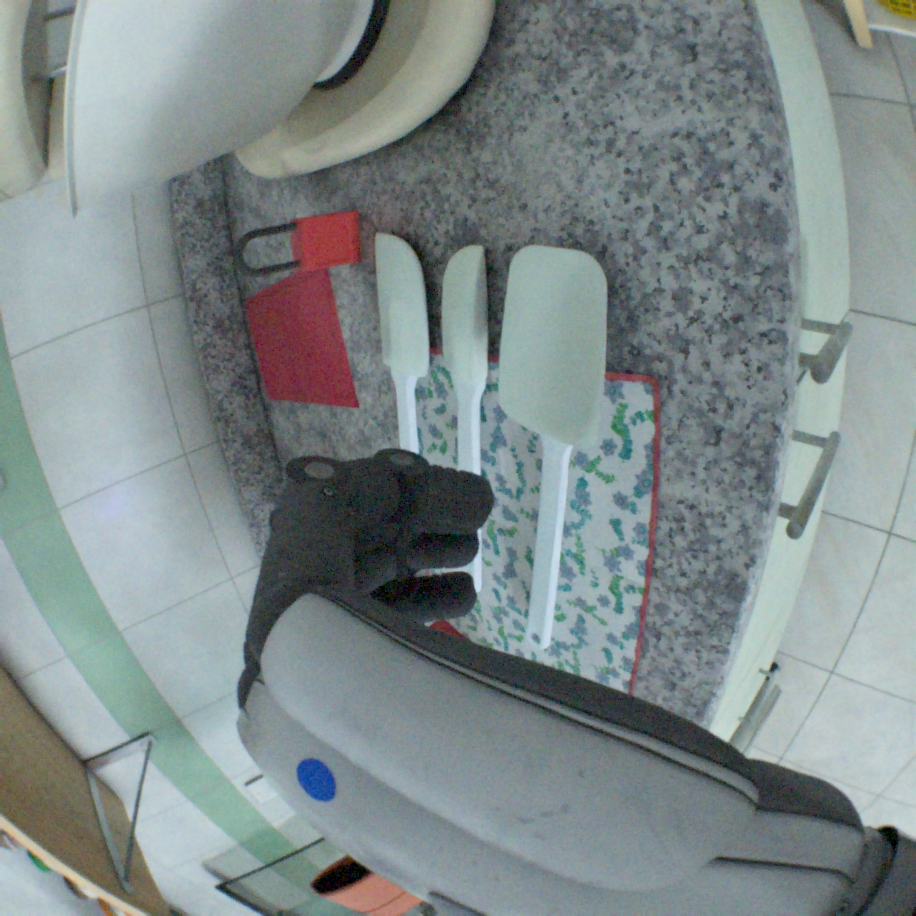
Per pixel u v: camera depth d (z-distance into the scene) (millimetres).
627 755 58
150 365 525
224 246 532
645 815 52
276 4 118
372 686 70
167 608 600
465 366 268
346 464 141
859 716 884
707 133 139
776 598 564
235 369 587
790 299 145
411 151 257
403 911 447
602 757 59
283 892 857
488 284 255
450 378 307
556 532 269
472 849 63
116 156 135
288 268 309
